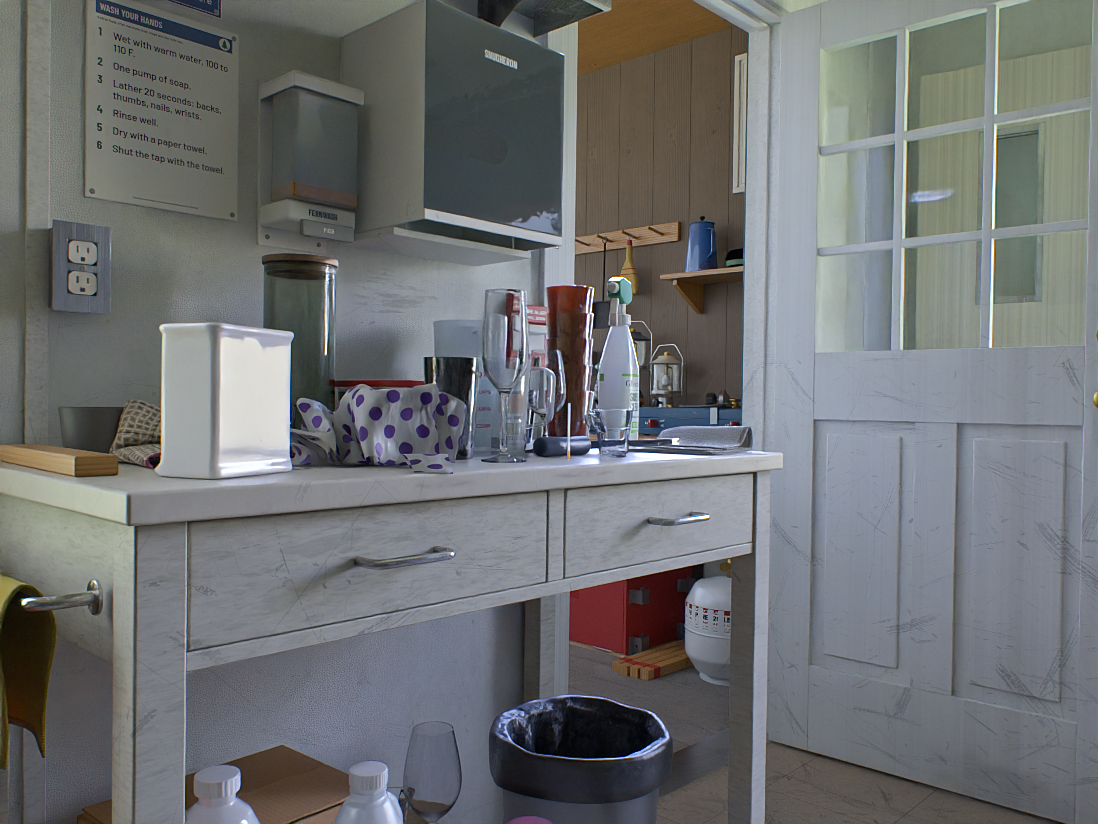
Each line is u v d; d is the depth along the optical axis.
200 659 0.784
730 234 3.627
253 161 1.376
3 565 1.005
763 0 2.436
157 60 1.265
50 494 0.838
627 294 1.610
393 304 1.571
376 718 1.562
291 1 1.417
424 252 1.551
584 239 4.135
